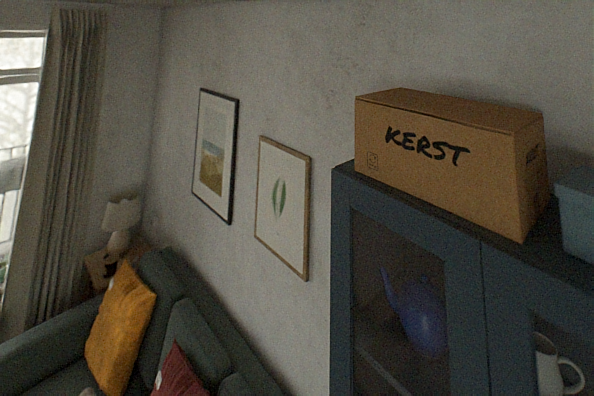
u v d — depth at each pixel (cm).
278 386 158.1
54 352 203.0
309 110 162.9
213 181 217.3
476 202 76.5
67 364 207.1
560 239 73.6
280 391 154.9
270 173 177.0
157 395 156.9
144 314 195.4
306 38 168.4
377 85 135.8
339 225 96.3
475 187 76.8
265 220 176.9
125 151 290.2
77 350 210.0
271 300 172.3
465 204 78.0
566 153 93.3
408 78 126.2
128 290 204.3
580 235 68.1
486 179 75.4
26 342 198.6
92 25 252.2
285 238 165.0
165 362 164.8
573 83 93.1
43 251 234.2
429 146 84.1
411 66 125.7
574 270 64.7
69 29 244.6
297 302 159.6
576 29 93.4
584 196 67.5
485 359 69.5
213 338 172.6
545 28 97.9
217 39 235.1
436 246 76.9
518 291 66.1
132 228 293.4
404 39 128.5
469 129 78.1
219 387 155.0
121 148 288.2
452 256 74.4
